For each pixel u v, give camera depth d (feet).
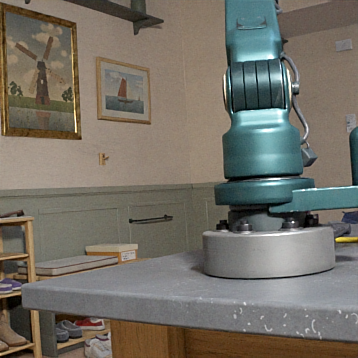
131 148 14.121
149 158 14.684
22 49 11.403
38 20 11.805
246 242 1.856
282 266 1.829
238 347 1.886
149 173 14.639
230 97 2.011
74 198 12.400
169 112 15.556
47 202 11.753
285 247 1.832
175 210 15.453
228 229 2.074
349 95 16.948
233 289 1.687
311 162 2.895
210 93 15.779
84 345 10.711
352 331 1.324
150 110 14.713
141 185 14.260
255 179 1.954
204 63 15.886
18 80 11.271
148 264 2.461
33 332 9.867
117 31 13.989
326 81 17.379
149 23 14.702
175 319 1.635
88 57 13.072
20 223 10.062
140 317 1.714
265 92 1.976
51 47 12.068
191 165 16.179
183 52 16.308
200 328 1.588
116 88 13.705
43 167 11.733
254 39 2.149
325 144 17.429
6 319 10.418
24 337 10.456
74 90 12.533
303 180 1.937
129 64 14.075
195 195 16.106
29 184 11.394
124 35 14.203
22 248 11.122
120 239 13.505
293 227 1.899
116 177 13.585
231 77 2.001
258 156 1.944
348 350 1.659
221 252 1.918
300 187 1.924
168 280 1.955
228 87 2.012
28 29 11.564
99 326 11.111
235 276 1.878
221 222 2.087
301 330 1.403
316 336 1.379
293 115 18.059
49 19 12.040
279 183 1.897
